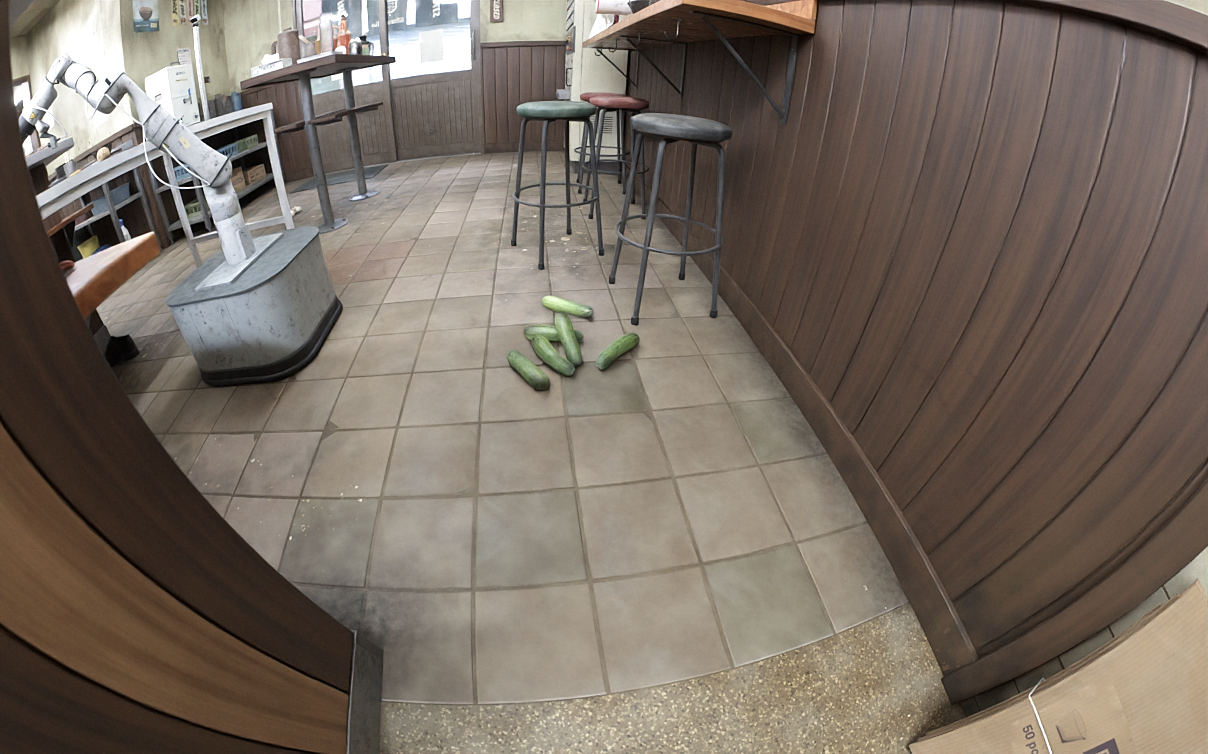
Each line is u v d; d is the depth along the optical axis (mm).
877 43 555
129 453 168
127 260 187
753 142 1111
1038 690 247
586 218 2030
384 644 541
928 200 555
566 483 828
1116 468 252
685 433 947
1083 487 302
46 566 77
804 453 905
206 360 908
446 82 3020
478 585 647
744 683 525
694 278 1558
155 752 94
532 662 551
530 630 593
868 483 756
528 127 3361
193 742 132
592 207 1991
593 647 577
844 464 838
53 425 103
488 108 3188
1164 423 186
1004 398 448
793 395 1043
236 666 219
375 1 2448
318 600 576
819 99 779
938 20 401
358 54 1607
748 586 661
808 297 967
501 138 3384
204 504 242
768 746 440
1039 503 372
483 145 3398
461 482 813
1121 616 187
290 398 960
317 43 1449
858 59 620
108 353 968
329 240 1832
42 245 90
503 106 3200
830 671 524
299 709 280
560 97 2525
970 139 435
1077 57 203
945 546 547
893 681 489
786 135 942
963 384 529
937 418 588
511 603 627
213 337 873
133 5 923
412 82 2943
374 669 479
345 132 3047
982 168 429
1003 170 392
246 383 986
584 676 539
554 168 2927
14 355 75
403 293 1398
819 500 802
